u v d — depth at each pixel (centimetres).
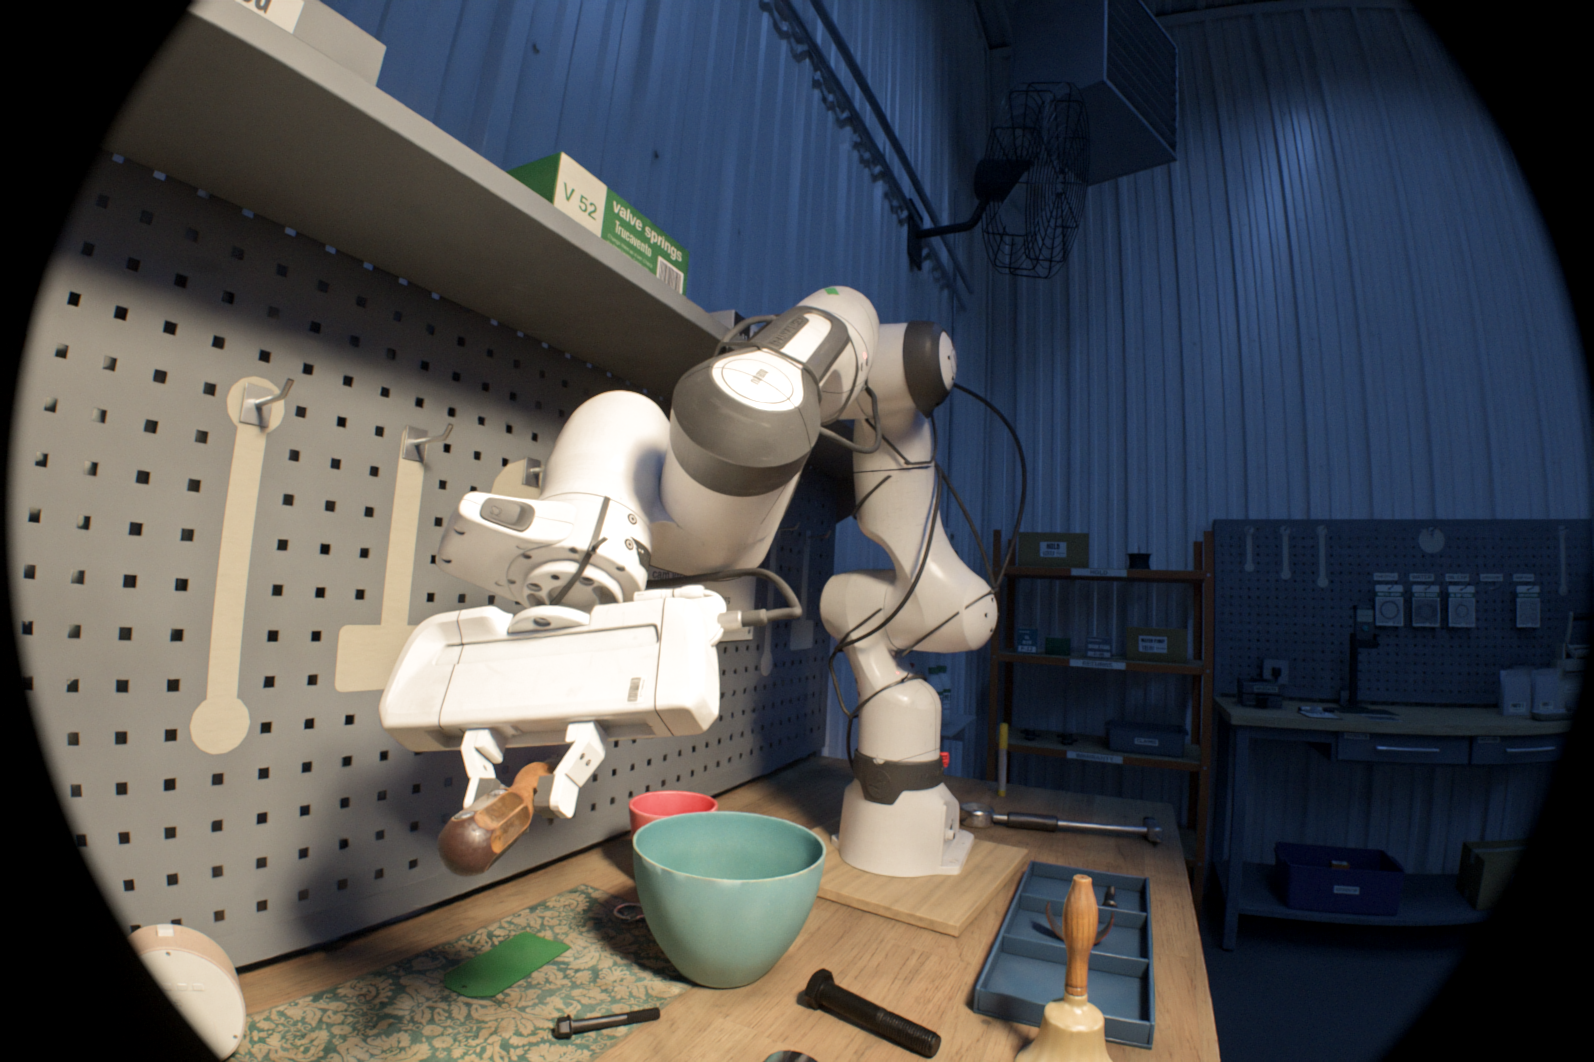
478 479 72.3
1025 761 330.3
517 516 41.5
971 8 343.0
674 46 111.4
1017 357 355.9
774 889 56.3
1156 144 260.9
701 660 37.2
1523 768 237.0
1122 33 241.0
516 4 78.1
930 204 232.7
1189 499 312.5
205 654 48.0
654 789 99.3
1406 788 259.4
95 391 40.7
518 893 74.7
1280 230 309.2
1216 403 314.0
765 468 43.4
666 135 110.1
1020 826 108.4
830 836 97.9
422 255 58.6
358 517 60.1
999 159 218.1
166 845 43.9
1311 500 289.9
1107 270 342.7
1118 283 340.2
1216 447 311.8
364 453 60.6
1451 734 208.5
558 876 80.6
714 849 71.8
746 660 123.5
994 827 109.4
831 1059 49.4
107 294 40.9
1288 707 261.5
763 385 43.8
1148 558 288.0
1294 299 303.2
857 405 82.5
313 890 54.5
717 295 123.0
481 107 75.8
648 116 102.6
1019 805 122.4
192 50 31.3
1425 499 270.8
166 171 43.2
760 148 137.7
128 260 45.6
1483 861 203.5
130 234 42.0
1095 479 333.1
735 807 113.8
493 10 77.3
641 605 40.5
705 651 38.0
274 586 57.6
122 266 41.7
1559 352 247.3
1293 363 301.1
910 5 236.9
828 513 157.4
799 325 55.4
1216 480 310.1
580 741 35.8
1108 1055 49.7
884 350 79.1
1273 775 283.3
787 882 57.0
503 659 39.8
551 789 34.3
